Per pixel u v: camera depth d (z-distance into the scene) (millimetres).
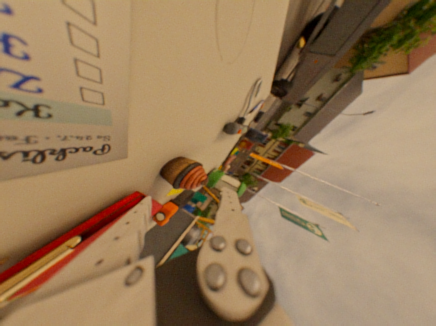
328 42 1430
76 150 58
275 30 146
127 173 100
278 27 147
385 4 1190
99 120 58
